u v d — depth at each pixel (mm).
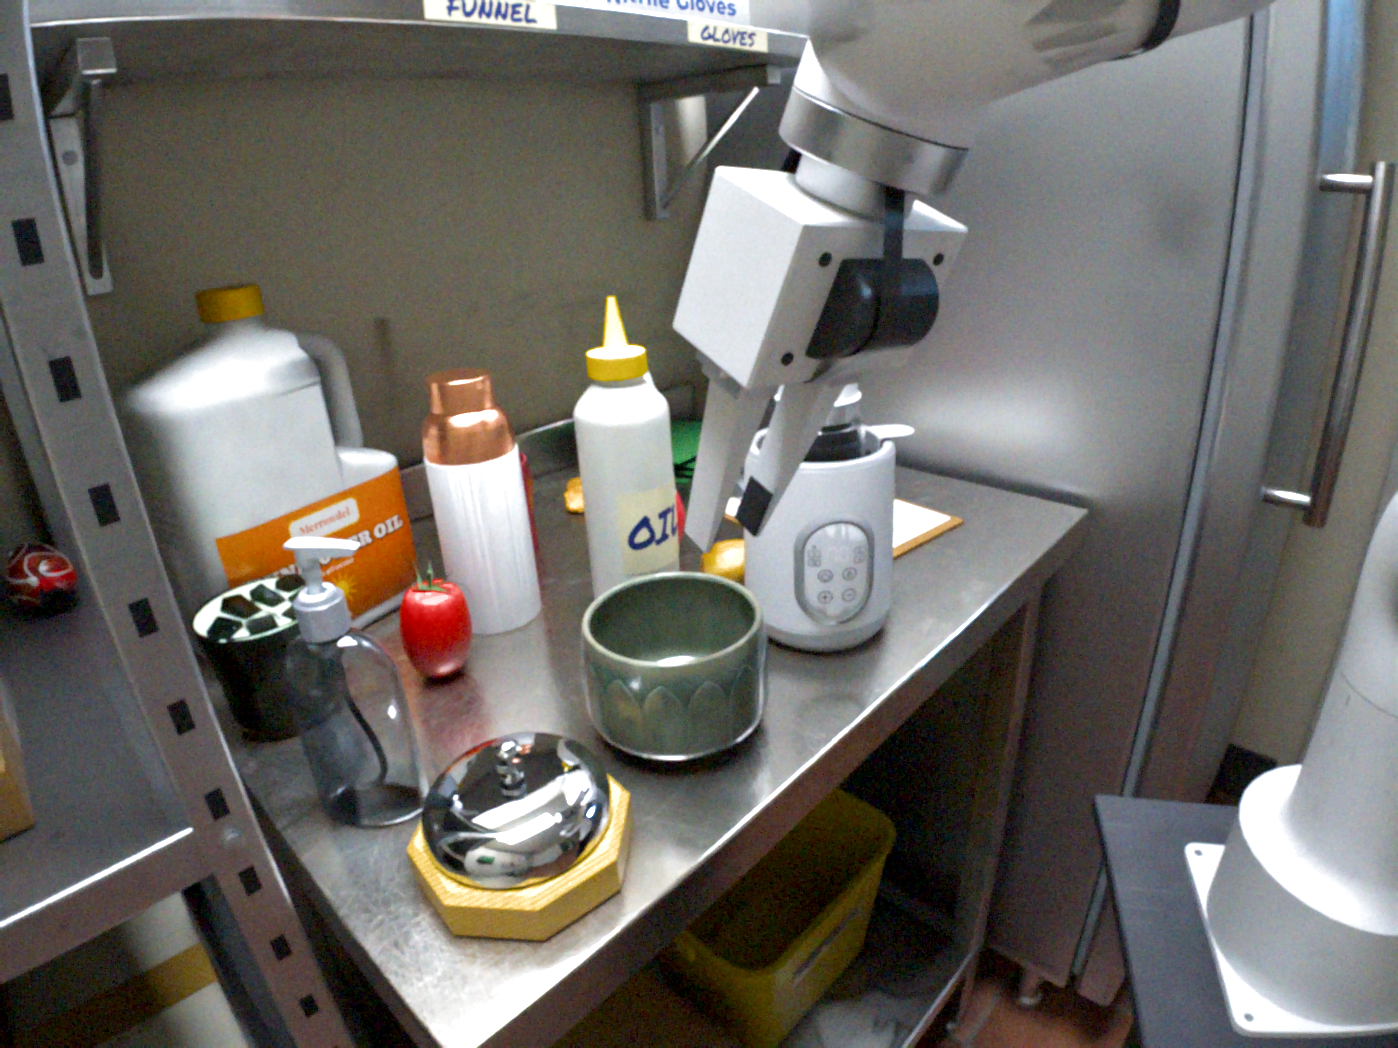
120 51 461
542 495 917
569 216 943
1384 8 975
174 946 574
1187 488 752
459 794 389
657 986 862
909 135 285
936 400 913
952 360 883
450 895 365
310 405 575
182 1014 517
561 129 905
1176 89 643
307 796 467
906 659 573
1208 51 615
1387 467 1185
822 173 312
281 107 682
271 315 723
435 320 849
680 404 1135
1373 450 1194
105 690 440
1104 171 710
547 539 802
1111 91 681
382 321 806
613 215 991
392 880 406
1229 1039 337
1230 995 355
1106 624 850
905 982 1013
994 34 219
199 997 532
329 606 398
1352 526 1249
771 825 457
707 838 427
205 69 572
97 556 284
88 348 267
